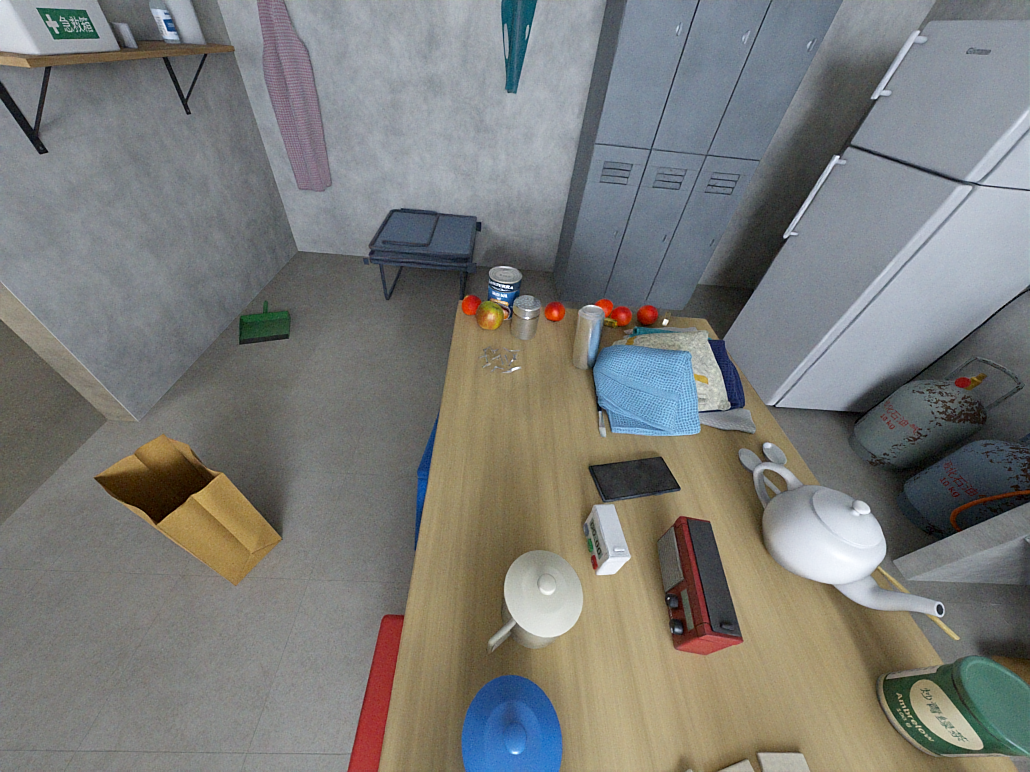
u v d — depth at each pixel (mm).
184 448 1020
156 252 1572
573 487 643
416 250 2050
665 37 1579
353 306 2273
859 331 1545
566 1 1807
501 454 680
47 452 1406
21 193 1111
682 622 470
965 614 1263
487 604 501
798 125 2157
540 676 450
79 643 1009
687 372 761
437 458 662
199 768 865
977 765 425
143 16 1450
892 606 471
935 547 1252
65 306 1246
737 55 1618
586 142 2029
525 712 349
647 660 471
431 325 2200
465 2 1812
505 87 1964
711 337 1020
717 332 2412
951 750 403
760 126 1801
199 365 1801
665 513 622
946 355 1666
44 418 1513
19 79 1089
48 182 1176
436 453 669
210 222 1862
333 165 2325
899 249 1306
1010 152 1085
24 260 1128
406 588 1175
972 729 378
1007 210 1196
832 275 1555
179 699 946
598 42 1909
